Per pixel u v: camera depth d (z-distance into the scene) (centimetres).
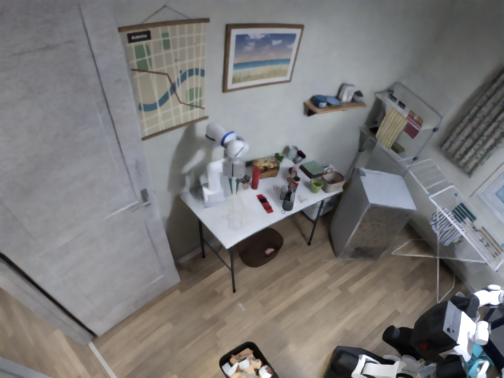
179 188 152.9
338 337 263.1
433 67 183.9
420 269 325.0
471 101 190.6
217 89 109.1
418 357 178.0
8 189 61.7
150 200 127.5
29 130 53.7
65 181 79.6
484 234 254.6
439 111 214.6
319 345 254.1
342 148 248.5
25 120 50.3
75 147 72.1
